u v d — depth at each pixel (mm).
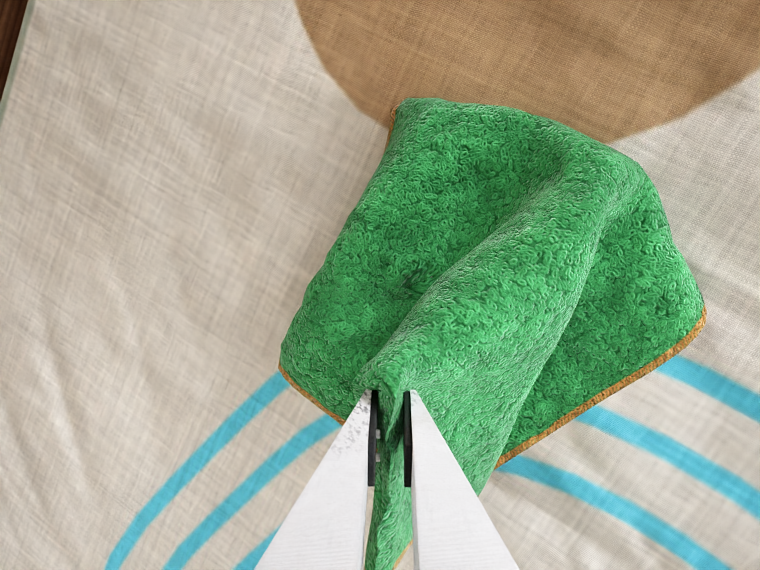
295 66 298
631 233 241
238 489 340
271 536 335
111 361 361
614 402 265
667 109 244
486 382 220
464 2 267
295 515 143
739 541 254
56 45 347
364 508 160
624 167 226
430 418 187
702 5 236
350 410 283
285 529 138
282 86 302
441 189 254
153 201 337
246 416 332
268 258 316
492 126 247
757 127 235
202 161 323
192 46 317
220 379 335
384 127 286
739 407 248
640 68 246
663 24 241
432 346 200
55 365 377
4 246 380
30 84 357
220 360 334
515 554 288
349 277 263
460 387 217
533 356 218
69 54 345
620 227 241
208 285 331
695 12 237
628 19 245
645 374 252
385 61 282
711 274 246
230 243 323
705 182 243
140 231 342
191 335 338
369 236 257
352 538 136
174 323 341
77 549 389
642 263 240
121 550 376
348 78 289
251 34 304
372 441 177
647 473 263
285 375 295
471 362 207
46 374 380
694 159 243
